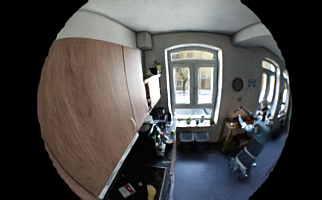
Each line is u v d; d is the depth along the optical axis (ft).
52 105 0.453
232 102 5.705
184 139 6.372
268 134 2.261
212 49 5.342
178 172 5.247
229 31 3.507
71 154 0.603
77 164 0.637
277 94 4.391
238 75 4.953
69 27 0.732
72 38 0.541
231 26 2.819
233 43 4.038
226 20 2.406
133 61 2.228
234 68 4.858
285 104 4.428
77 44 0.665
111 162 1.297
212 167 5.097
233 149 6.030
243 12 1.167
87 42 0.820
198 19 2.924
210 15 2.374
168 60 6.182
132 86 2.241
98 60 1.116
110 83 1.453
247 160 3.386
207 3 1.584
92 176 0.797
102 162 1.093
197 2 1.656
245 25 2.094
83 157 0.775
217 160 5.538
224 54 4.688
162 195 1.884
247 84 4.973
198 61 5.856
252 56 4.145
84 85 0.922
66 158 0.502
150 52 5.463
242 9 1.002
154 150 3.148
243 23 2.014
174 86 6.754
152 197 1.759
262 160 3.584
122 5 1.569
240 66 4.696
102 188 0.865
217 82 6.116
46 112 0.353
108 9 1.507
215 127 6.652
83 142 0.844
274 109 4.959
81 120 0.869
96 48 1.021
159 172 2.704
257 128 2.840
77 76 0.793
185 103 7.085
